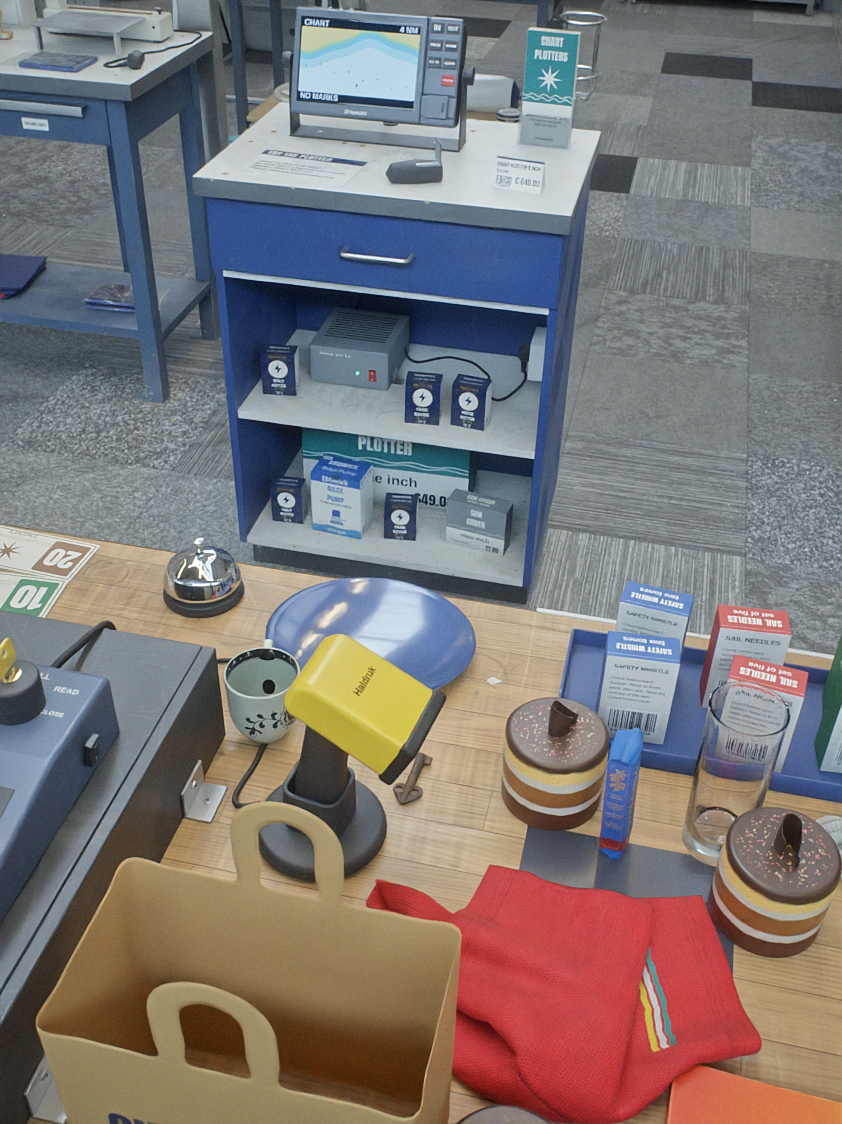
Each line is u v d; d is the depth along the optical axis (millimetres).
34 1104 752
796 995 840
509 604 2649
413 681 847
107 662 953
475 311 2649
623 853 939
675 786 998
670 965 854
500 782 997
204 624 1156
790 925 838
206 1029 777
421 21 2165
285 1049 769
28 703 806
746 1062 798
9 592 1187
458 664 1091
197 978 741
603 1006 793
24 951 737
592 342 3726
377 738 808
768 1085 764
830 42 7051
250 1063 562
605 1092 749
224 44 6683
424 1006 701
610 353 3667
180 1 3200
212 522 2881
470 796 984
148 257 3101
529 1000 790
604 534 2878
